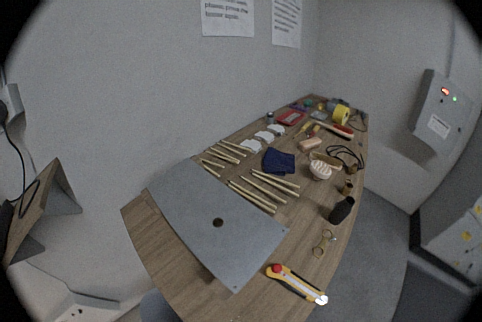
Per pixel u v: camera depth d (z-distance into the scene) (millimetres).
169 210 324
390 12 354
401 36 437
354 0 498
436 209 622
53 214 130
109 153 337
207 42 413
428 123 550
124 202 437
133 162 422
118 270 469
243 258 248
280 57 767
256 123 826
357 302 641
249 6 412
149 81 346
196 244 267
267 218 311
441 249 410
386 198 1331
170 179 399
